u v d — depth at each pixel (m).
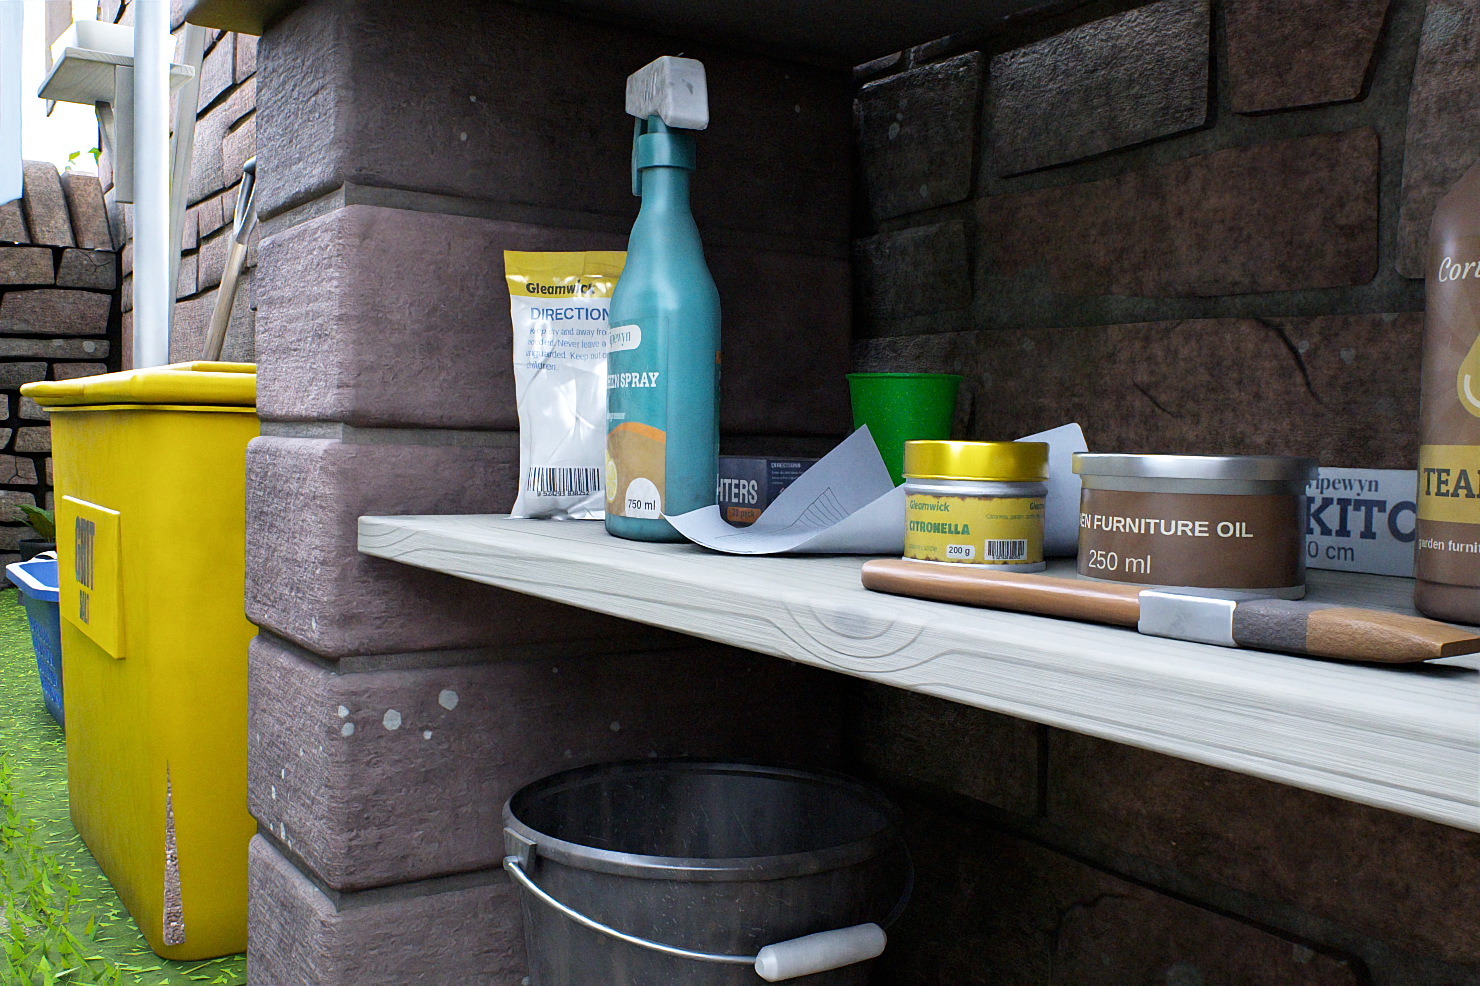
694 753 1.097
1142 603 0.428
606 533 0.816
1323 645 0.380
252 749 1.108
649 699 1.072
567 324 0.924
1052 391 1.018
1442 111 0.777
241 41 2.965
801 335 1.139
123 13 4.148
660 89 0.757
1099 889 0.988
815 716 1.163
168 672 1.220
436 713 0.976
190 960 1.248
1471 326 0.462
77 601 1.488
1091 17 1.004
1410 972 0.806
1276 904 0.879
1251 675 0.358
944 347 1.122
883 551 0.692
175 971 1.224
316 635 0.947
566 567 0.671
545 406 0.929
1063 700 0.403
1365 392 0.813
